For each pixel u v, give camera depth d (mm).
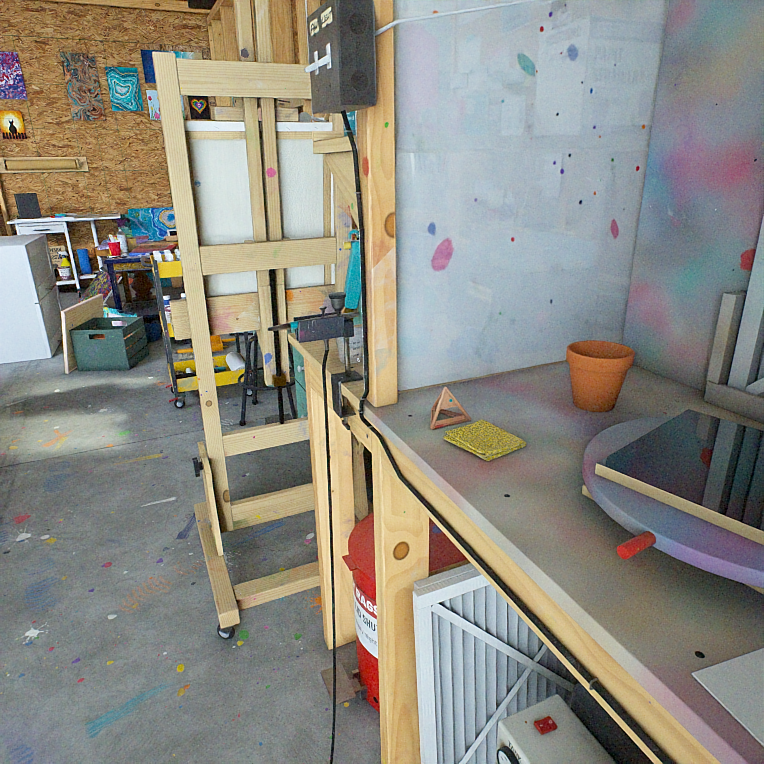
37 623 1577
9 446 2614
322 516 1324
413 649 1047
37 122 5613
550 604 524
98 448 2576
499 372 952
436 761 1067
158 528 1987
